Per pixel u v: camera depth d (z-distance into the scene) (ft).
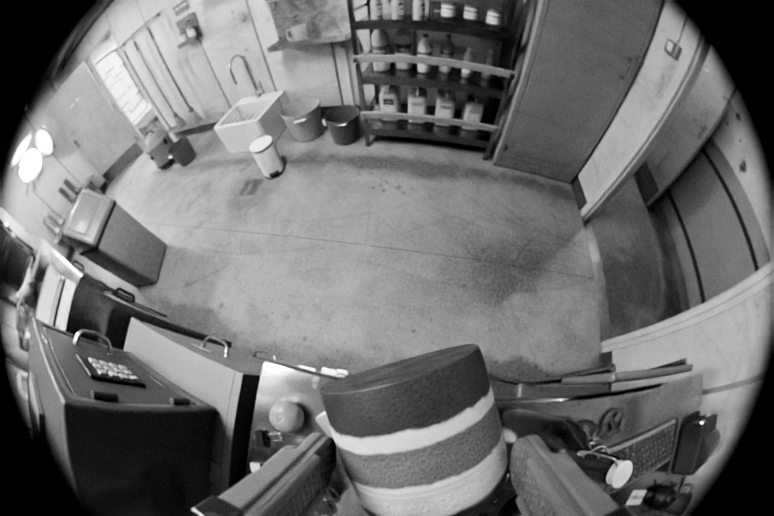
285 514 0.171
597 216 4.614
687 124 2.299
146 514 0.383
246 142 5.610
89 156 4.968
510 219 4.617
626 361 2.634
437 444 0.250
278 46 3.807
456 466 0.240
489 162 5.305
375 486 0.250
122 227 3.279
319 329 3.902
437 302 4.007
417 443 0.250
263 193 5.208
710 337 1.046
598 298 3.805
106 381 0.684
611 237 4.364
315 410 1.255
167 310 4.104
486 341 3.694
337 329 3.894
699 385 0.880
